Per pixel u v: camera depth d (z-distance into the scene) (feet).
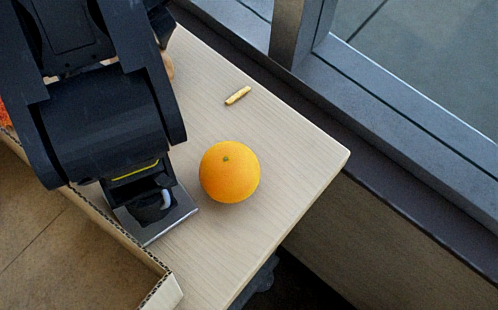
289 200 2.165
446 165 2.482
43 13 0.878
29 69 0.834
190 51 2.479
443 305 3.075
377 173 2.565
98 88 0.889
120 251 2.015
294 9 2.271
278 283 4.795
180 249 2.057
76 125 0.868
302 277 4.828
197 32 2.904
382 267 3.310
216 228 2.100
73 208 2.088
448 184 2.439
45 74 0.925
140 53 0.878
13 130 2.260
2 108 2.173
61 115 0.865
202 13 2.875
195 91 2.382
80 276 1.968
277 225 2.115
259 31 2.793
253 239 2.086
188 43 2.499
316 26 2.543
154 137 0.920
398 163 2.594
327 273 4.253
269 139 2.287
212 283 2.004
